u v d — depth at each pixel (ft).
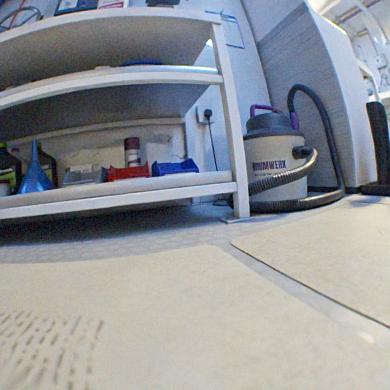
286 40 2.593
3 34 0.873
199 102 3.041
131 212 2.745
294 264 0.708
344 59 2.041
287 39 2.561
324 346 0.268
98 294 0.613
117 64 2.150
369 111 1.714
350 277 0.489
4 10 1.634
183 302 0.569
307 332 0.332
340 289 0.450
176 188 1.530
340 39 2.065
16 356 0.228
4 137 1.877
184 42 1.893
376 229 0.801
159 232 1.529
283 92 3.113
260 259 0.825
